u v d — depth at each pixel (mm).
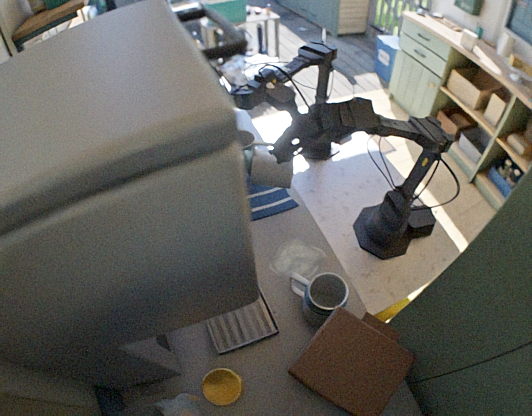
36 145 142
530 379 233
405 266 919
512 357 269
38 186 128
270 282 717
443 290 405
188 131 143
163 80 165
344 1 3015
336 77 2826
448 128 2090
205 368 604
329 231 1012
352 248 970
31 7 561
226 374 580
